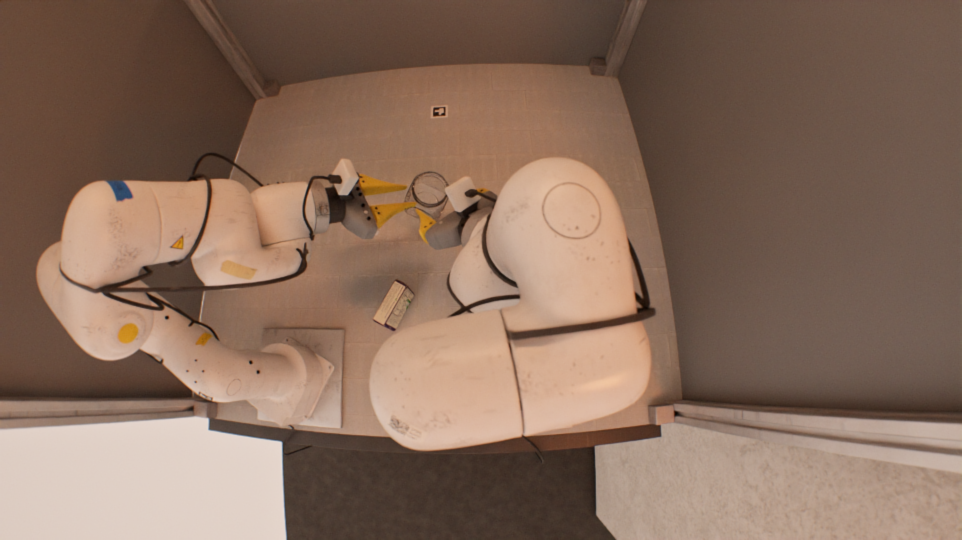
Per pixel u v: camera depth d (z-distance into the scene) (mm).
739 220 451
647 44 661
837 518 285
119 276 206
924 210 177
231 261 309
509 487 1370
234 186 321
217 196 293
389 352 186
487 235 277
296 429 614
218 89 695
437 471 1395
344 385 636
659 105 658
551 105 826
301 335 655
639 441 963
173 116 563
